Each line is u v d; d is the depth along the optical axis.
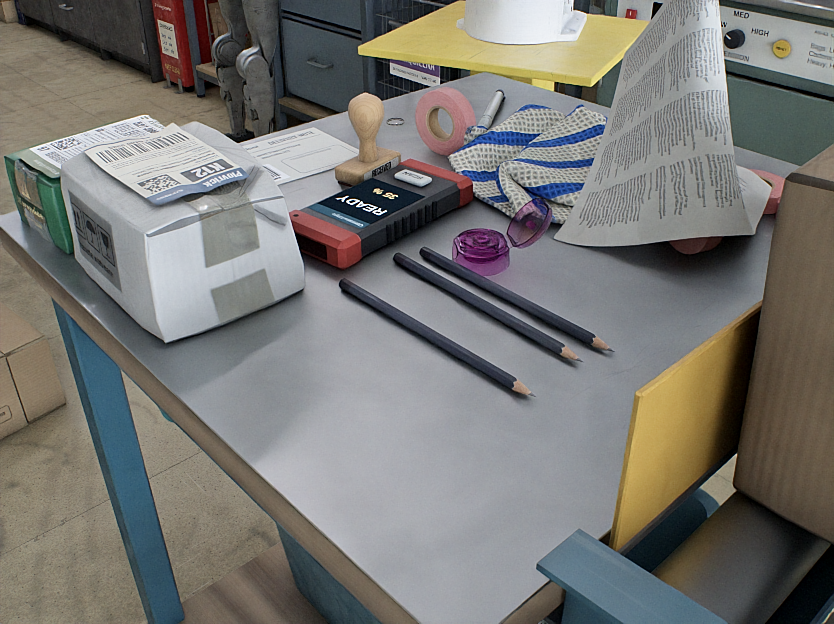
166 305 0.508
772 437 0.360
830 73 1.512
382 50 1.134
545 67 1.057
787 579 0.366
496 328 0.539
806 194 0.309
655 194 0.606
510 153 0.760
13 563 1.374
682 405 0.356
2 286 2.160
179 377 0.495
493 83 0.985
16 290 2.142
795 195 0.313
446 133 0.794
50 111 3.366
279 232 0.548
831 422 0.330
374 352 0.517
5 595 1.317
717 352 0.360
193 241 0.502
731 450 0.429
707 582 0.347
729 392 0.392
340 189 0.726
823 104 1.528
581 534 0.354
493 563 0.375
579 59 1.089
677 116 0.599
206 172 0.543
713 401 0.382
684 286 0.582
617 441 0.445
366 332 0.536
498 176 0.684
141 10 3.498
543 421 0.459
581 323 0.543
